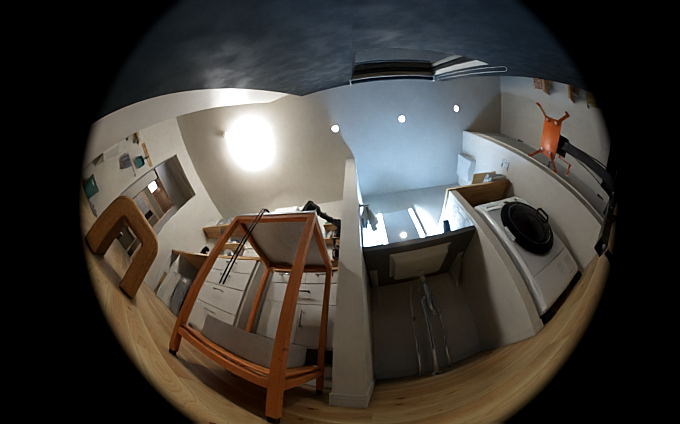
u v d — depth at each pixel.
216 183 2.255
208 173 2.120
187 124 1.495
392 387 0.358
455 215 1.088
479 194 1.171
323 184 2.300
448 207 1.212
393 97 1.556
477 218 0.834
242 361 0.186
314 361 0.691
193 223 1.939
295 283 0.387
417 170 2.133
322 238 0.760
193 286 0.323
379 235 1.708
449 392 0.146
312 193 2.395
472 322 0.683
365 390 0.247
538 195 0.653
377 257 0.941
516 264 0.486
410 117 1.693
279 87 0.851
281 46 0.312
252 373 0.154
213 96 0.505
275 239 0.781
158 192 2.320
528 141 1.025
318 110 1.675
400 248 0.889
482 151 1.419
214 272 0.945
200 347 0.154
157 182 2.113
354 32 0.319
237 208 2.603
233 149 1.908
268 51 0.312
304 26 0.230
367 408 0.172
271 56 0.359
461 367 0.338
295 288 0.374
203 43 0.099
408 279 1.155
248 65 0.348
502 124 1.458
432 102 1.537
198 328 0.491
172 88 0.156
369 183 2.283
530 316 0.215
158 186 2.195
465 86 1.305
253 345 0.264
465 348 0.540
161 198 2.460
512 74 0.369
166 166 1.822
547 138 0.368
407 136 1.847
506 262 0.512
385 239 1.601
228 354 0.189
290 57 0.430
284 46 0.319
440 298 0.961
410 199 2.130
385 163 2.091
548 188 0.520
